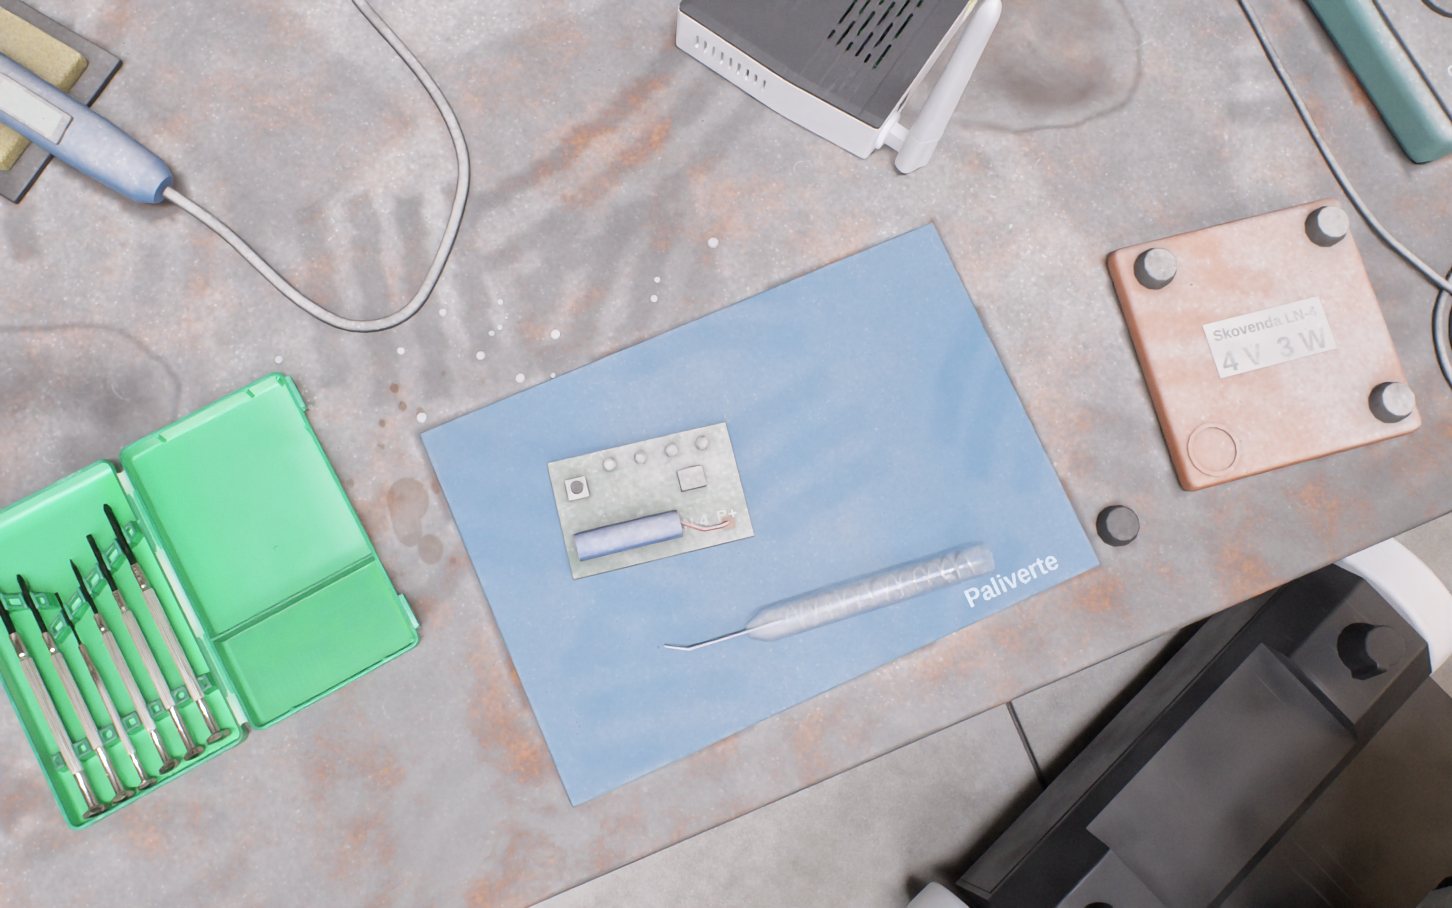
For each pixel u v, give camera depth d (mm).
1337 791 1172
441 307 491
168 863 447
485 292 494
